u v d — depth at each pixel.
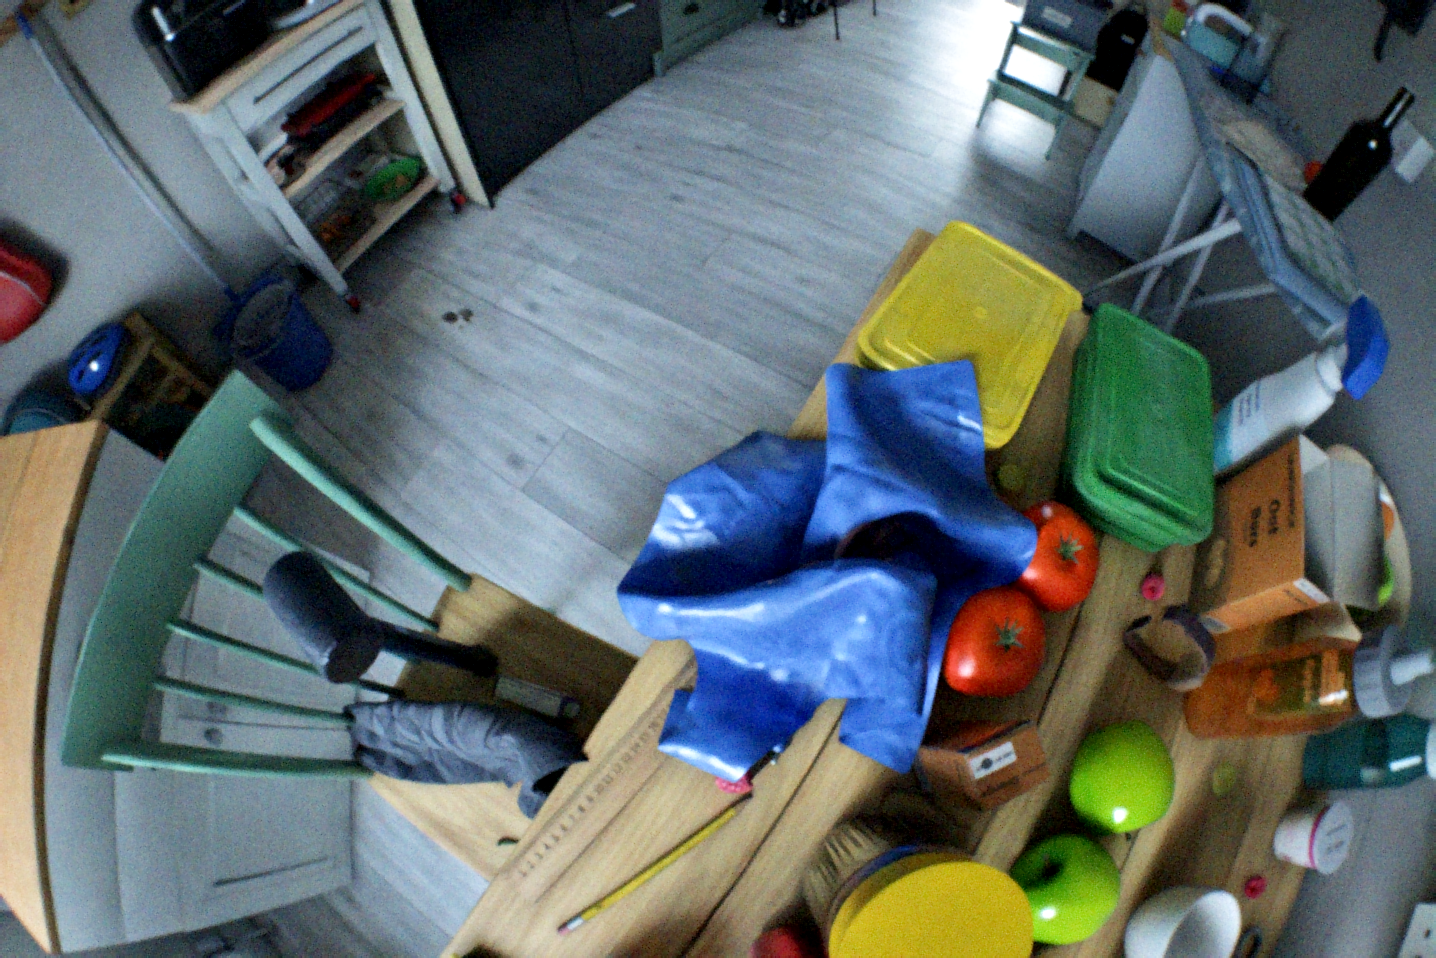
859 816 0.324
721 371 1.354
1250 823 0.283
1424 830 0.143
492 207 1.640
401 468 1.258
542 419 1.307
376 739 0.549
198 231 1.108
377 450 1.280
